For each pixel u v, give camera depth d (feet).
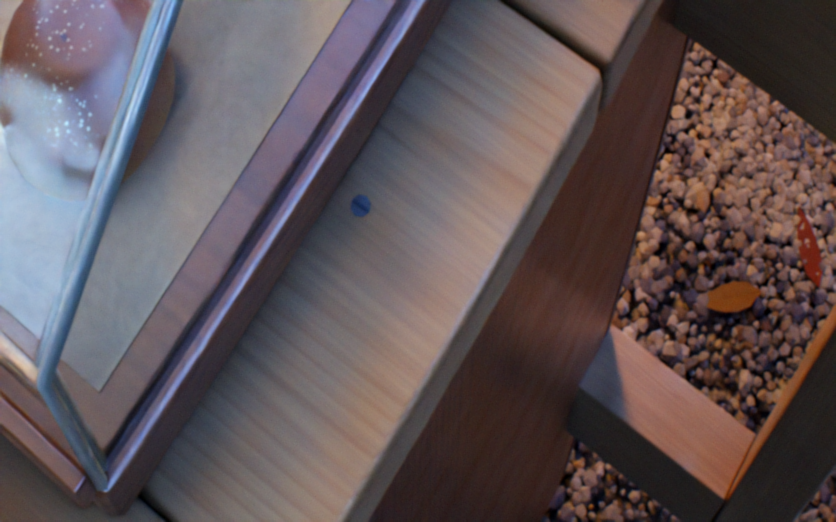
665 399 2.926
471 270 1.322
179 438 1.304
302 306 1.336
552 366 2.365
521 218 1.340
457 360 1.351
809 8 1.646
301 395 1.301
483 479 2.242
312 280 1.345
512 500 2.837
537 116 1.373
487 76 1.399
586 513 3.990
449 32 1.425
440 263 1.330
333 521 1.249
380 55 1.334
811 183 4.206
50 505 1.297
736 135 4.318
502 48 1.408
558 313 2.119
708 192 4.253
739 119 4.326
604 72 1.401
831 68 1.685
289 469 1.275
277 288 1.347
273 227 1.284
